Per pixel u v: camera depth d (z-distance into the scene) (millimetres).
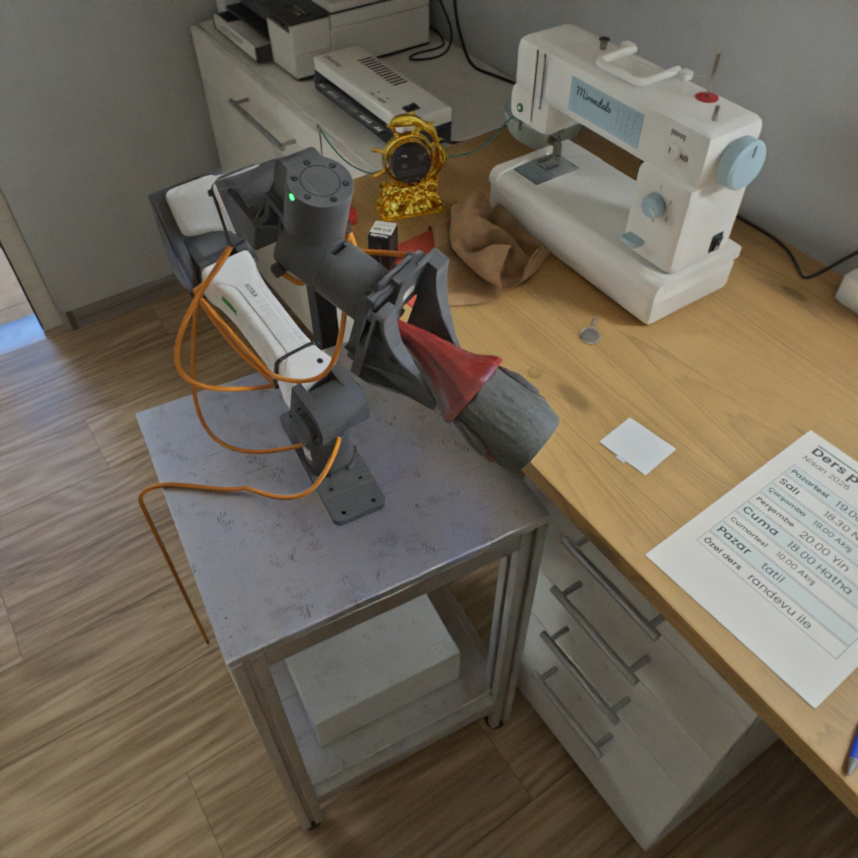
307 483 971
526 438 688
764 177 1246
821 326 1073
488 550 927
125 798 1356
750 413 963
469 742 1419
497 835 1315
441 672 1291
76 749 1412
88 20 1737
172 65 1902
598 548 861
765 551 827
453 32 1770
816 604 784
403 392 733
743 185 931
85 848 1303
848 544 832
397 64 1694
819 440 932
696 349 1042
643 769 1119
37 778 1379
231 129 1913
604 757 1224
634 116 962
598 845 1304
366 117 1454
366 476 966
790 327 1072
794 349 1042
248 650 821
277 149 1708
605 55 1003
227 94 1828
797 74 1127
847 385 996
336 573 884
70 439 1917
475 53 1735
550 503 1010
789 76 1138
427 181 1237
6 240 1969
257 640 829
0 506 1780
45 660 1528
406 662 1260
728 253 1063
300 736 1280
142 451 1890
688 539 837
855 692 724
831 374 1009
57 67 1761
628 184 1181
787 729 708
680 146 923
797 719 707
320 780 1234
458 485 968
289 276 731
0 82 1716
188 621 1584
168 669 1515
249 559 897
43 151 1857
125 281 2200
